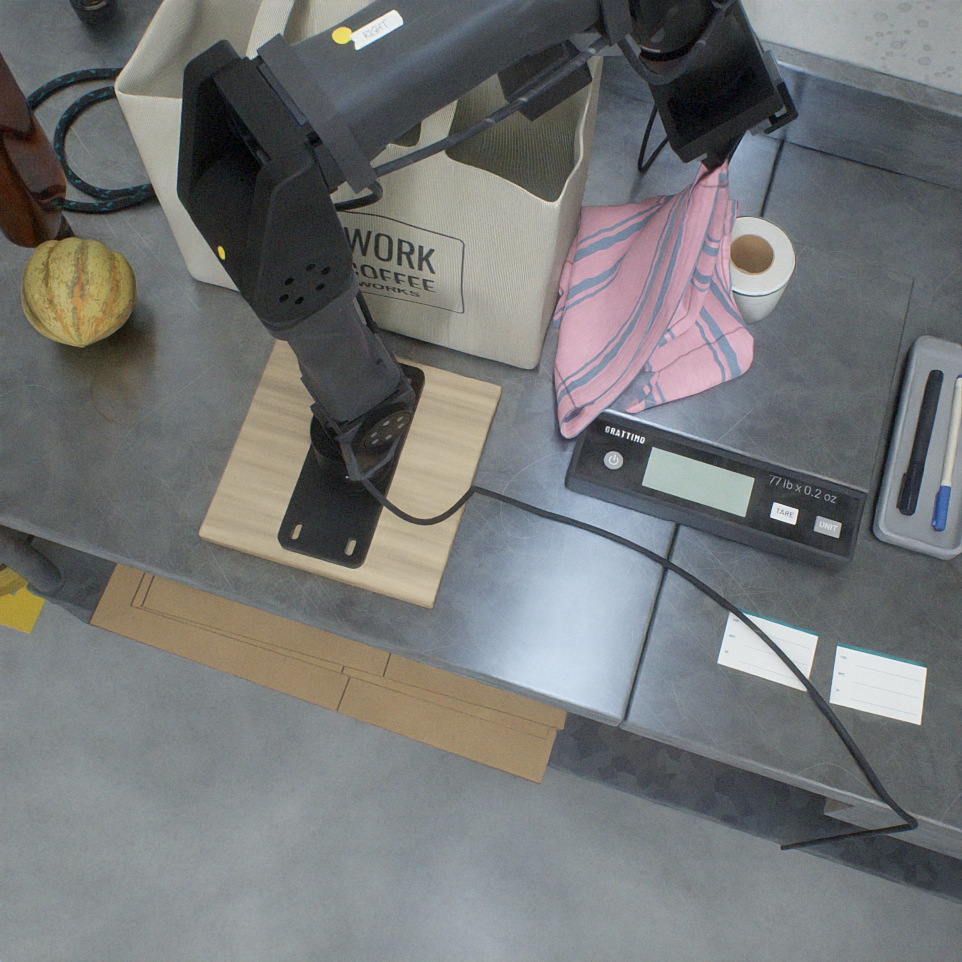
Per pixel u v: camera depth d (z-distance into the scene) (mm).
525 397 1020
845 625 957
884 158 1099
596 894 1727
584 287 1011
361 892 1718
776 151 1119
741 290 950
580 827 1760
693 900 1729
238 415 1005
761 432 965
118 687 1812
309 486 957
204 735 1791
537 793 1776
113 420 1000
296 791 1766
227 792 1762
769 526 944
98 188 1070
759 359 988
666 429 964
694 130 721
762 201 1098
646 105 1132
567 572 965
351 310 718
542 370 1029
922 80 1031
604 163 1107
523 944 1700
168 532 966
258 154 590
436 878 1728
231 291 1047
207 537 951
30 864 1718
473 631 945
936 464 1004
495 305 915
